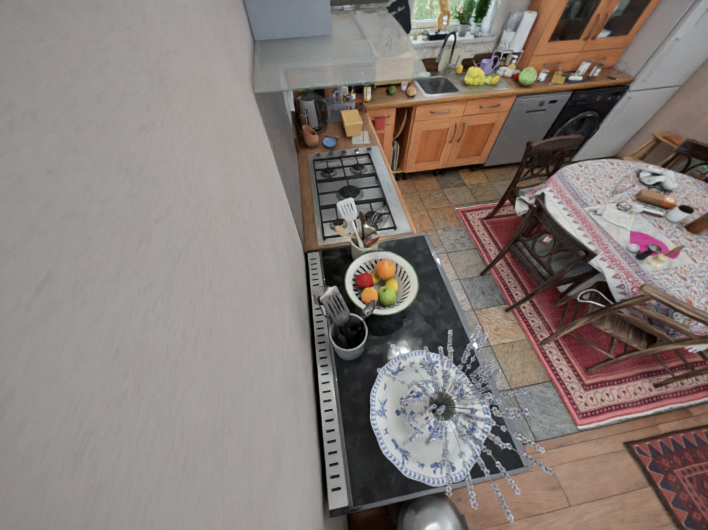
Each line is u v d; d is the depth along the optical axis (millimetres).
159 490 174
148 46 240
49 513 113
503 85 2332
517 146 2786
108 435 145
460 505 1396
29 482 108
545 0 2095
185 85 301
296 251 1014
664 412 1627
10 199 116
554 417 1622
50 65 144
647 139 2829
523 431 1582
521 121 2536
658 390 1693
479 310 2046
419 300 1089
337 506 723
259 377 394
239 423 305
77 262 142
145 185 207
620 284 1329
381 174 1610
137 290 182
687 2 1981
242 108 539
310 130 1779
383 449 713
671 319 1211
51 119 140
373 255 1082
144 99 222
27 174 125
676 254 1395
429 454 749
